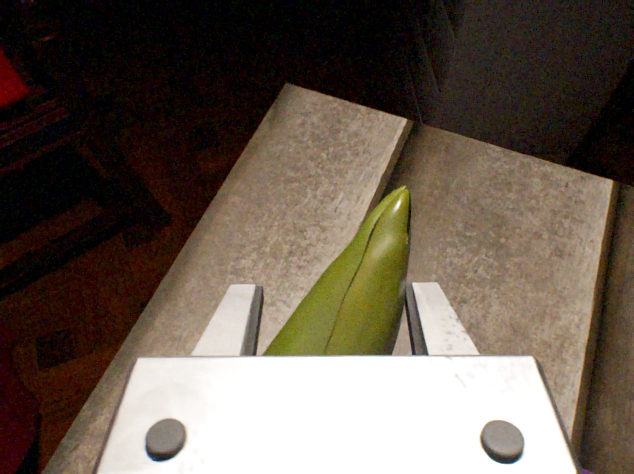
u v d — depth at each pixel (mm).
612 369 364
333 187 441
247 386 88
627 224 423
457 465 76
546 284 396
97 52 1632
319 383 88
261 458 78
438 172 449
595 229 421
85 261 1262
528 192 439
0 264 1257
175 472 77
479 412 82
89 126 957
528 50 1019
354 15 1727
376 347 133
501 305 387
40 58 819
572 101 1148
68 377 1121
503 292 393
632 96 1544
